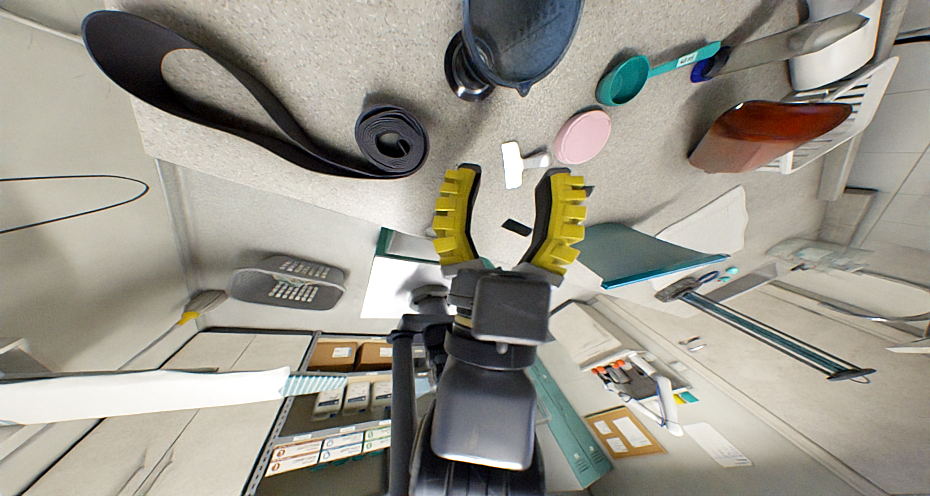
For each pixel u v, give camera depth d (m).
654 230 0.487
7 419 0.534
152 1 0.144
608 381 1.947
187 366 1.240
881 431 1.148
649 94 0.261
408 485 0.298
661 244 0.369
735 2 0.213
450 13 0.177
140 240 0.797
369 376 1.727
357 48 0.180
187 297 1.183
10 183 0.467
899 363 1.169
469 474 0.073
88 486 0.810
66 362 0.725
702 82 0.265
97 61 0.133
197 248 1.070
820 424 1.284
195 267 1.137
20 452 0.613
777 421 1.394
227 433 1.082
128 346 0.940
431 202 0.306
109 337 0.837
